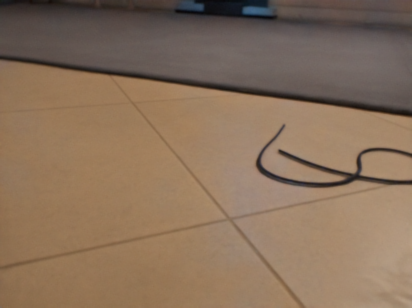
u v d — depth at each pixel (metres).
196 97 0.718
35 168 0.416
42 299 0.244
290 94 0.732
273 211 0.354
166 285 0.260
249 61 1.085
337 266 0.286
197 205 0.358
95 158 0.446
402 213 0.360
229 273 0.274
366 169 0.449
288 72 0.950
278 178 0.412
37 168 0.416
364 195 0.390
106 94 0.712
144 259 0.284
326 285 0.266
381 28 2.427
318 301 0.252
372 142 0.533
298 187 0.400
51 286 0.255
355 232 0.328
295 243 0.310
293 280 0.270
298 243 0.310
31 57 0.982
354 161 0.469
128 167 0.428
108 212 0.341
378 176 0.433
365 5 2.848
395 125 0.609
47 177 0.398
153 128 0.550
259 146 0.502
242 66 1.003
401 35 2.016
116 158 0.449
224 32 1.822
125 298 0.248
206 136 0.529
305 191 0.392
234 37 1.640
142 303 0.244
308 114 0.646
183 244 0.303
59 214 0.335
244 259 0.289
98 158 0.447
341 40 1.703
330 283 0.268
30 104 0.634
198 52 1.203
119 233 0.313
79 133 0.519
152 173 0.416
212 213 0.346
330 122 0.610
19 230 0.311
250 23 2.418
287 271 0.278
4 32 1.474
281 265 0.284
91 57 1.017
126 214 0.339
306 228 0.330
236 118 0.609
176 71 0.890
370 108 0.683
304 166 0.449
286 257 0.293
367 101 0.706
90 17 2.339
